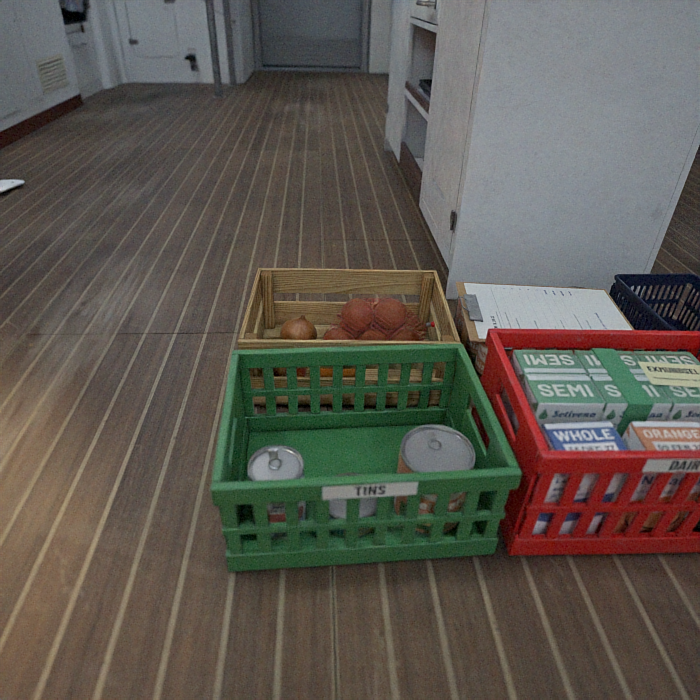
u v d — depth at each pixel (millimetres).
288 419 868
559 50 967
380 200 1843
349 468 816
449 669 584
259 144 2433
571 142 1069
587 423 666
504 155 1078
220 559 690
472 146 1064
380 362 815
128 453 839
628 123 1052
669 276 1137
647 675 581
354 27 4403
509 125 1043
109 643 597
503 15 930
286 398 926
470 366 771
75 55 3171
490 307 1019
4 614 619
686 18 944
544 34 951
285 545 702
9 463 814
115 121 2775
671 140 1076
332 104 3282
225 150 2334
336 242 1537
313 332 1045
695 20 946
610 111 1036
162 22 3624
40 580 657
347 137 2583
